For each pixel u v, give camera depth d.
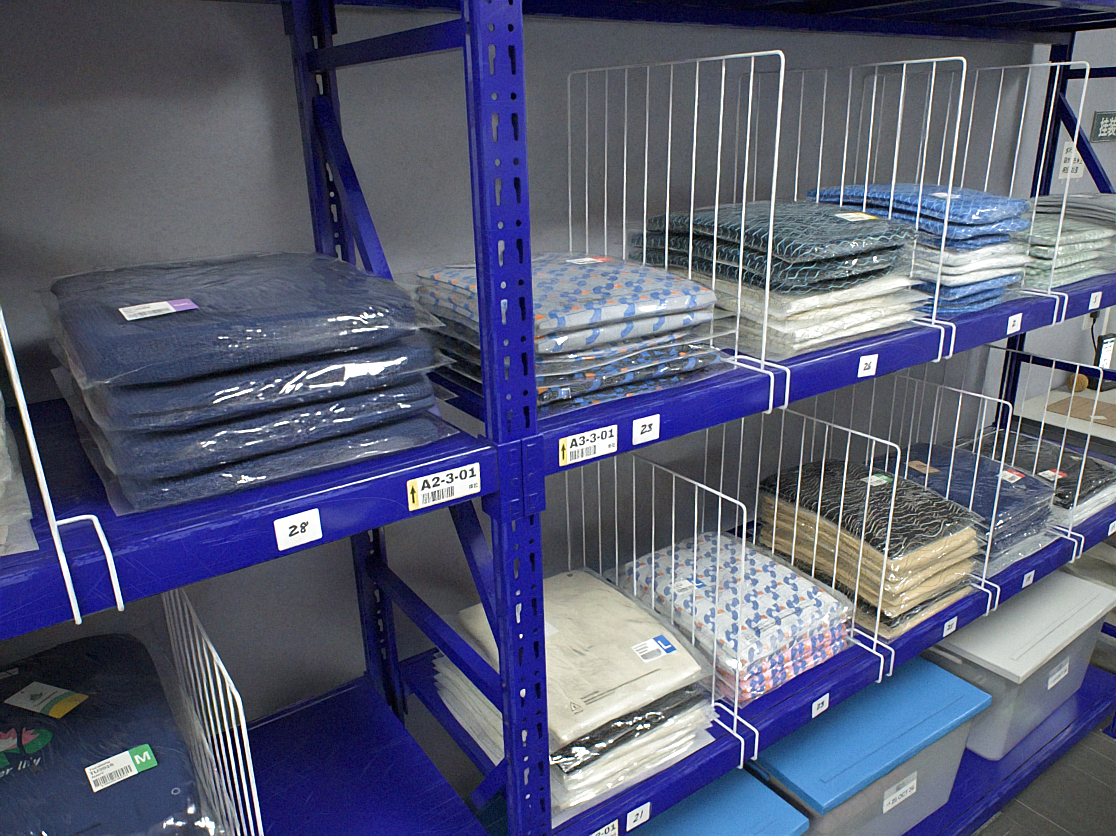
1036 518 1.796
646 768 1.211
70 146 1.055
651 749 1.199
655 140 1.585
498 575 0.936
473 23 0.738
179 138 1.123
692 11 1.431
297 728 1.319
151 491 0.735
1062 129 2.430
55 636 1.196
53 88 1.029
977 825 1.937
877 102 1.927
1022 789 2.049
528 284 0.836
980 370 2.519
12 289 1.059
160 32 1.079
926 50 1.980
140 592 0.694
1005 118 2.246
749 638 1.353
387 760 1.248
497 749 1.265
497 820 1.560
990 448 2.111
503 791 1.145
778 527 1.722
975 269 1.382
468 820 1.138
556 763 1.137
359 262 1.312
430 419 0.955
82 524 0.721
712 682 1.396
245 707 1.399
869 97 1.906
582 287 1.039
